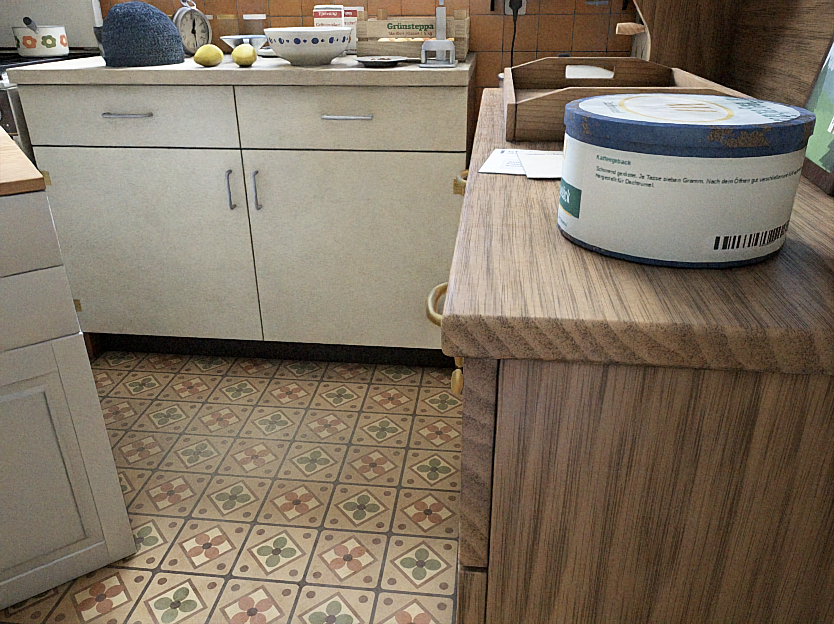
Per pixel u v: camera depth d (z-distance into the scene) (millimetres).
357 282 1883
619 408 368
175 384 1975
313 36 1647
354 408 1850
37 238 1064
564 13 2048
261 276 1911
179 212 1856
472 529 422
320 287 1903
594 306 357
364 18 1734
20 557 1228
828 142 568
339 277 1883
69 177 1850
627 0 1973
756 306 355
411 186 1747
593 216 424
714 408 361
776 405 356
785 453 367
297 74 1635
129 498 1522
